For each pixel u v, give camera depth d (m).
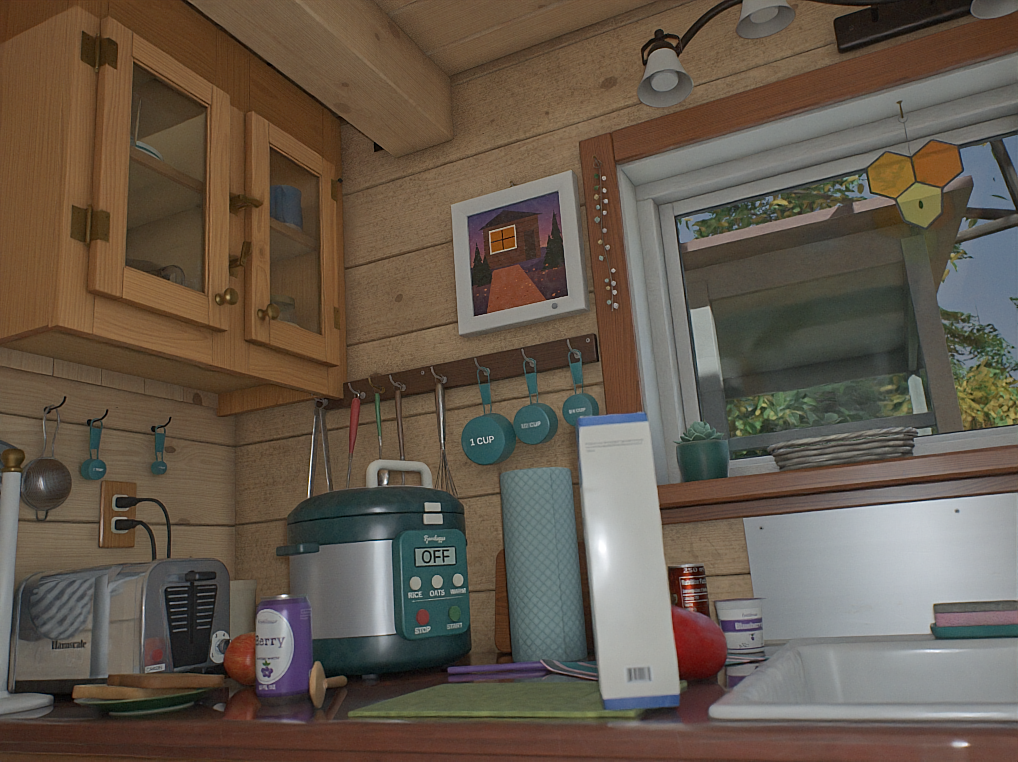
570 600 1.185
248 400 1.657
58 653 1.168
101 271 1.112
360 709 0.825
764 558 1.226
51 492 1.298
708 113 1.378
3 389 1.291
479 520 1.448
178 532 1.555
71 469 1.375
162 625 1.140
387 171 1.682
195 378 1.560
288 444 1.666
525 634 1.173
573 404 1.357
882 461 1.139
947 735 0.563
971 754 0.553
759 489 1.202
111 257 1.130
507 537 1.225
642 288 1.450
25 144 1.165
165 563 1.162
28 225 1.127
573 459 1.391
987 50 1.204
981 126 1.322
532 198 1.497
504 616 1.355
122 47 1.210
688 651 0.854
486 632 1.403
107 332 1.129
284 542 1.627
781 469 1.248
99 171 1.142
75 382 1.409
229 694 1.069
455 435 1.500
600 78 1.502
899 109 1.324
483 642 1.402
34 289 1.096
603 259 1.414
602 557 0.734
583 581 1.316
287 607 0.955
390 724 0.755
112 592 1.147
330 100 1.459
